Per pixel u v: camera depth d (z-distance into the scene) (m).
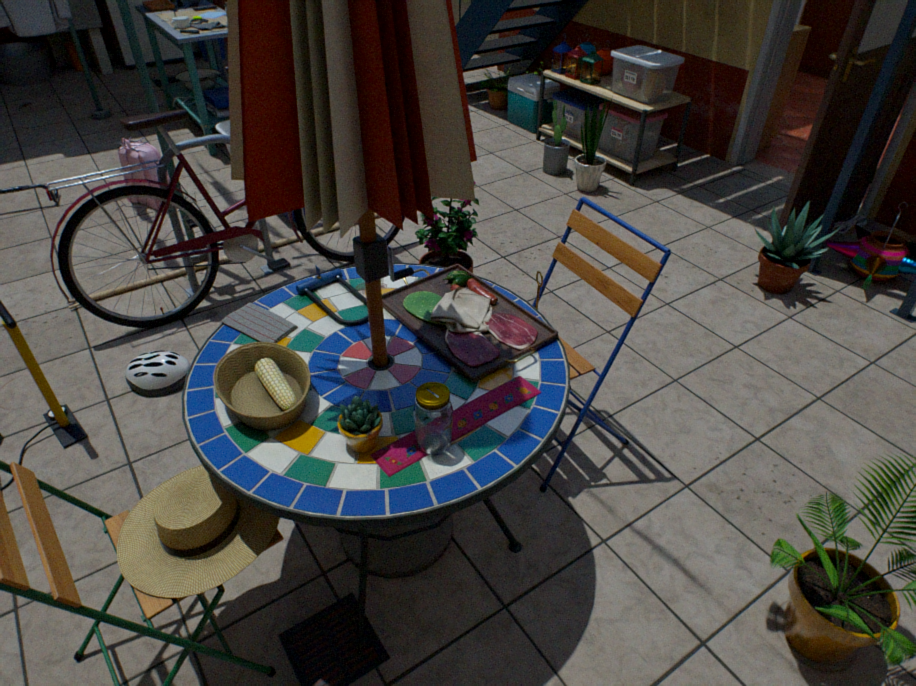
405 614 1.901
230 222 3.824
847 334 2.978
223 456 1.428
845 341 2.937
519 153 4.665
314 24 1.032
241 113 1.289
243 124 1.198
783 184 4.260
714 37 4.305
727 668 1.782
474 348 1.706
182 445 2.427
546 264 3.459
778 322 3.051
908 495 1.608
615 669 1.777
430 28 1.122
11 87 5.852
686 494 2.251
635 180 4.306
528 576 2.000
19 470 1.413
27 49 6.112
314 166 1.175
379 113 1.115
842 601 1.677
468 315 1.789
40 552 1.242
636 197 4.103
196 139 2.845
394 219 1.211
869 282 3.125
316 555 2.058
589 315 3.092
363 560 1.756
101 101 5.553
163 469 2.334
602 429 2.497
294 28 1.033
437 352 1.706
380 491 1.353
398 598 1.941
